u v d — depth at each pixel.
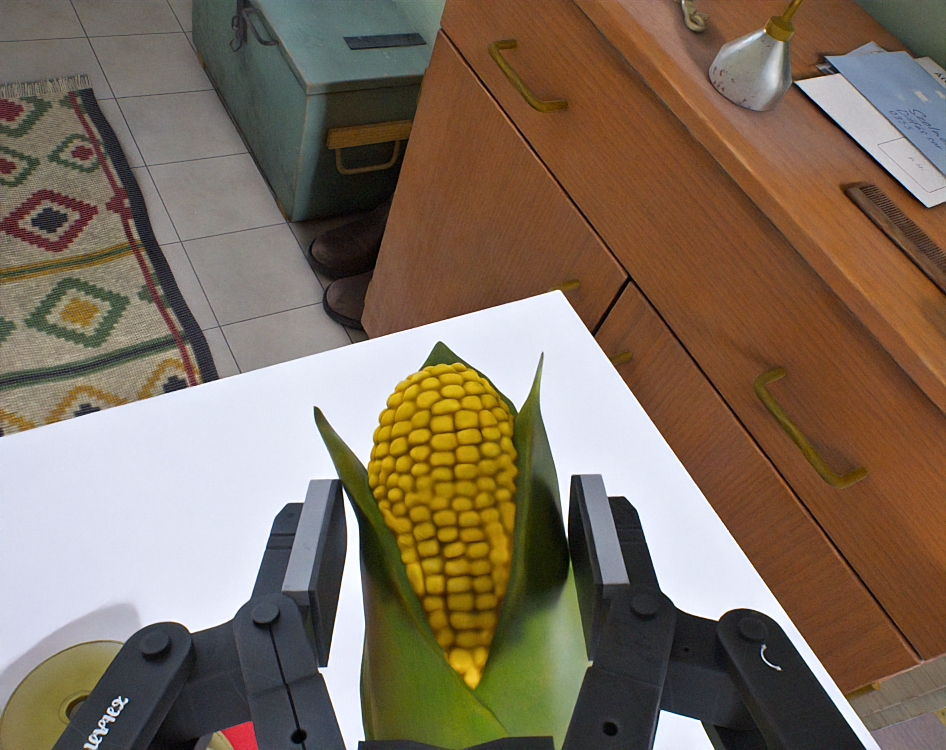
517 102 0.780
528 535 0.177
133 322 1.298
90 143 1.495
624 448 0.456
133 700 0.131
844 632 0.610
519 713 0.168
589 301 0.766
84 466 0.363
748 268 0.597
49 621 0.323
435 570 0.174
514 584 0.173
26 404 1.169
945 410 0.489
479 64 0.817
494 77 0.801
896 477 0.538
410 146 0.982
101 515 0.353
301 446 0.400
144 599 0.338
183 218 1.460
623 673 0.135
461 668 0.168
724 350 0.638
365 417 0.420
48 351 1.228
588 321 0.775
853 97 0.661
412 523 0.179
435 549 0.175
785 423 0.563
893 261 0.544
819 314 0.556
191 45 1.751
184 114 1.619
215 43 1.600
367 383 0.433
